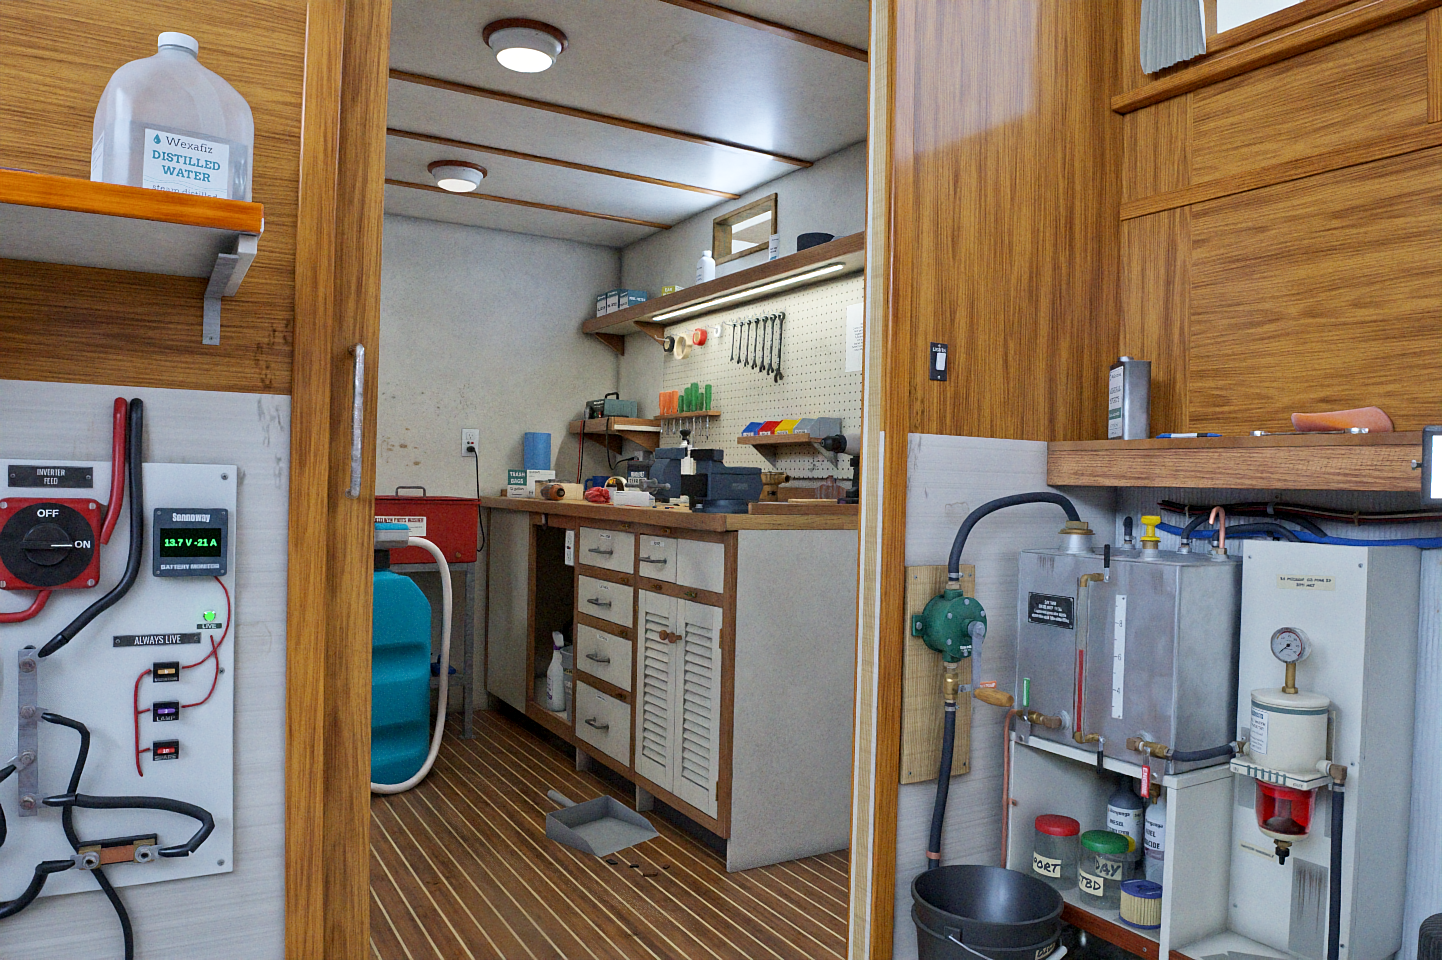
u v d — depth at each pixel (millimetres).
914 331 1875
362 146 1376
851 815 1898
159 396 1239
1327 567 1599
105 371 1207
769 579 2524
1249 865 1699
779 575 2539
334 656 1368
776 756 2543
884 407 1841
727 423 3584
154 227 997
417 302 4001
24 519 1130
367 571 1390
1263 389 1894
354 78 1368
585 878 2419
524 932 2113
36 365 1169
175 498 1240
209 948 1274
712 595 2538
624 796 3069
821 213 3155
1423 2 1605
